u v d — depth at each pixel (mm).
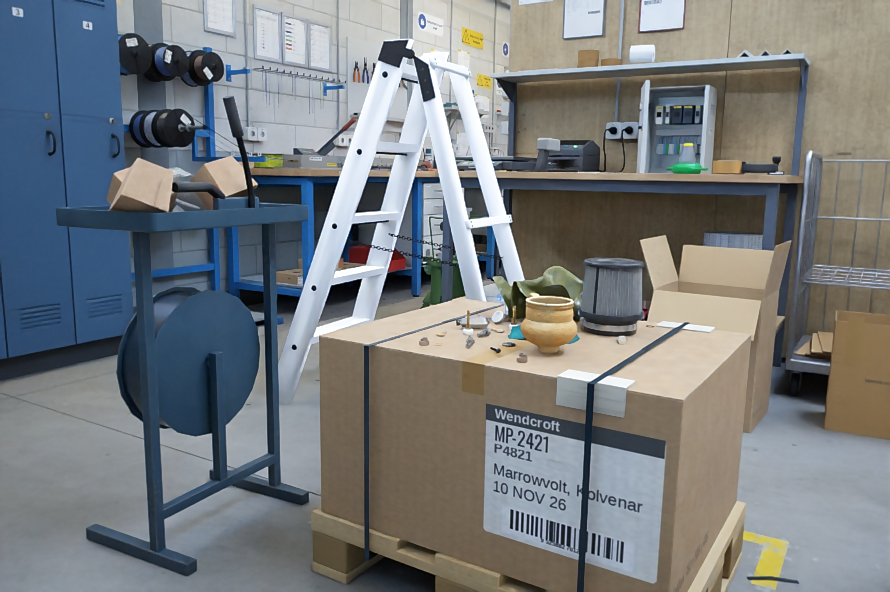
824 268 3179
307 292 2696
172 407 1674
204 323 1739
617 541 1219
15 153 2936
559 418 1248
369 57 5600
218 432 1769
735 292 2790
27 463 2187
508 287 1738
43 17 2977
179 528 1805
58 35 3037
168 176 1486
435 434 1397
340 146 5441
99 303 3322
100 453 2273
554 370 1284
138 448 2318
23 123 2951
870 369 2493
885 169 3121
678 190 2953
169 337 1647
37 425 2510
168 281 4242
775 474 2191
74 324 3237
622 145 3599
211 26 4323
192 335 1708
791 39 3308
